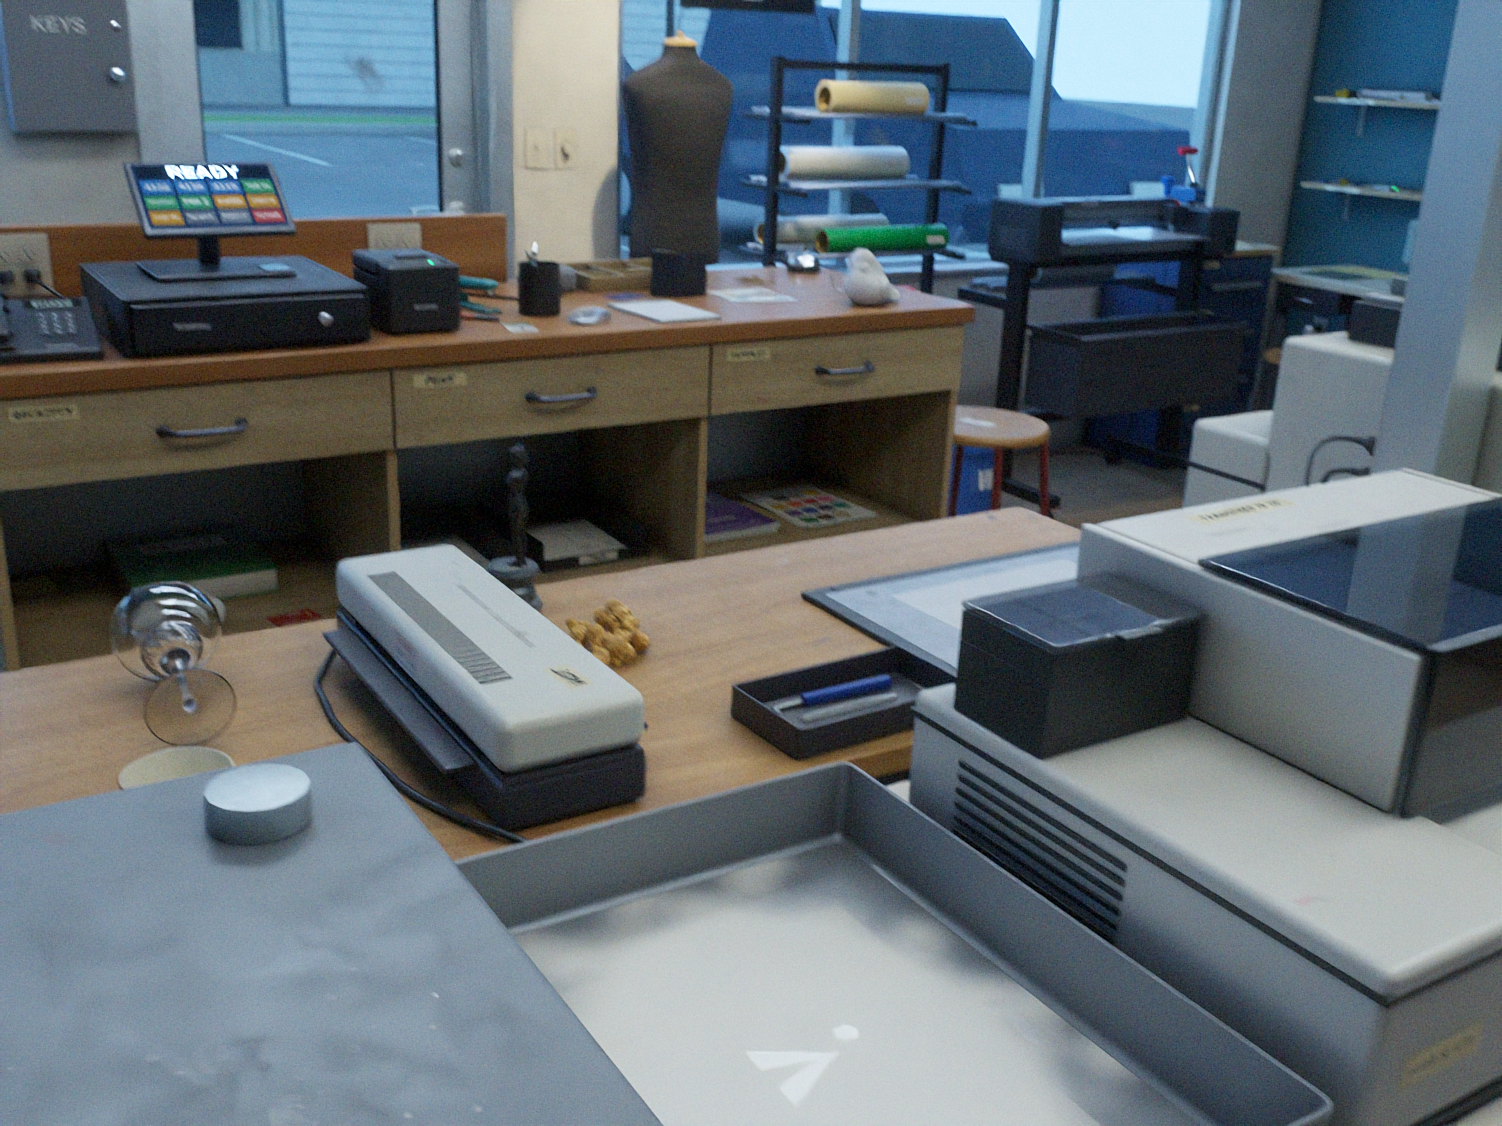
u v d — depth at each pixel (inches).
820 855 48.76
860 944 43.95
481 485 135.30
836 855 48.80
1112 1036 39.83
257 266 105.21
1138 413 232.66
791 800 48.65
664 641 66.10
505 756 48.54
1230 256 222.27
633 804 51.86
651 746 56.18
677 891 46.35
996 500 140.24
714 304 124.12
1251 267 226.23
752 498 142.86
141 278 101.40
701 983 41.82
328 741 55.54
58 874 31.81
